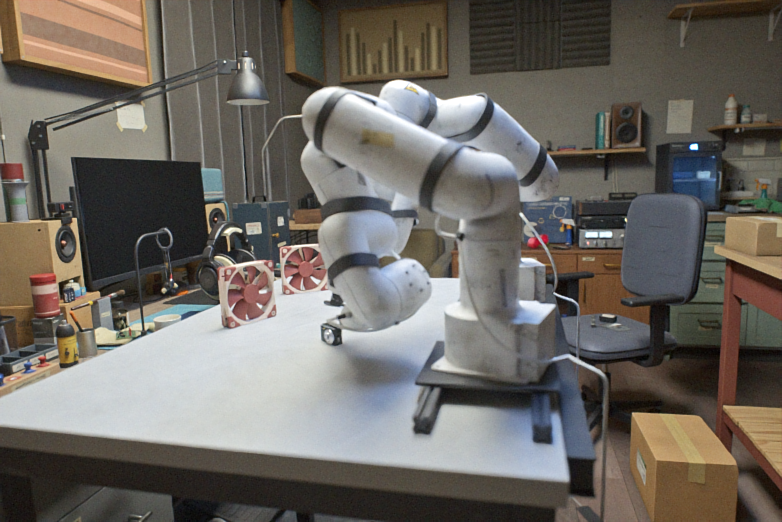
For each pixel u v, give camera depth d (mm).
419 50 3775
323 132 663
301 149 3664
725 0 3171
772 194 3462
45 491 962
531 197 1014
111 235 1583
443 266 3426
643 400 2449
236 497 602
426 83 3859
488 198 606
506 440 579
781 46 3332
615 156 3639
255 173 2972
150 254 1748
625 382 2937
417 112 916
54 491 981
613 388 2861
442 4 3700
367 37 3842
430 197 610
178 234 1896
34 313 1311
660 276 2297
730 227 1845
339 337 937
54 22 1627
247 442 594
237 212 2505
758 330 3096
